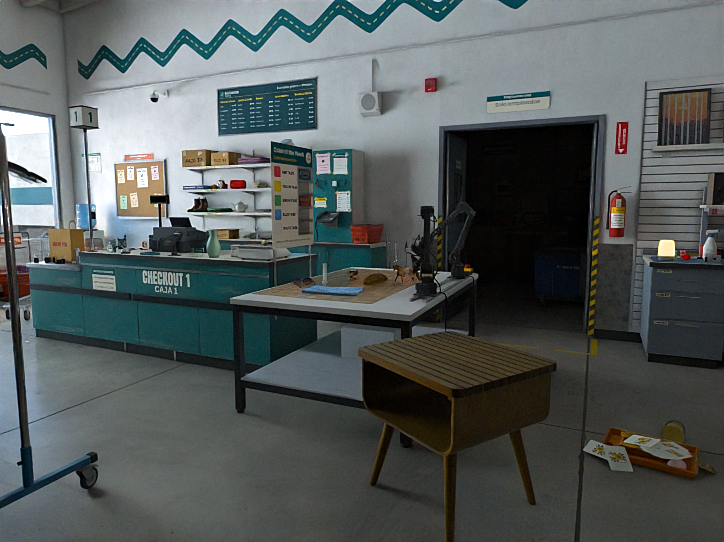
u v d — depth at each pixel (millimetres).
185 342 4180
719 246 4469
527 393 2052
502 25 5076
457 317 5961
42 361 4279
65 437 2863
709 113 4351
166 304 4229
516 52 5046
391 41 5591
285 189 3869
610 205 4824
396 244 5355
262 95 6386
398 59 5578
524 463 2186
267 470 2501
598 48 4733
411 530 2035
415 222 5687
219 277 3951
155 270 4244
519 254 8699
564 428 2970
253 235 6461
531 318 5901
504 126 5158
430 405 2348
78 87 7834
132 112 7394
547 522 2085
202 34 6701
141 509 2179
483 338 5006
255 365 3924
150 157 7323
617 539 1978
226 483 2383
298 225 4061
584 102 4830
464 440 1870
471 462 2576
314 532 2023
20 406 2029
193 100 6881
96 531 2032
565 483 2379
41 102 7606
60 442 2802
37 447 2744
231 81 6576
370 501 2236
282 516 2128
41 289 4904
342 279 3903
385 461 2587
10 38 7167
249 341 3887
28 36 7389
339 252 5613
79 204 8103
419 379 1952
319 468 2519
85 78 7744
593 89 4785
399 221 5769
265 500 2245
